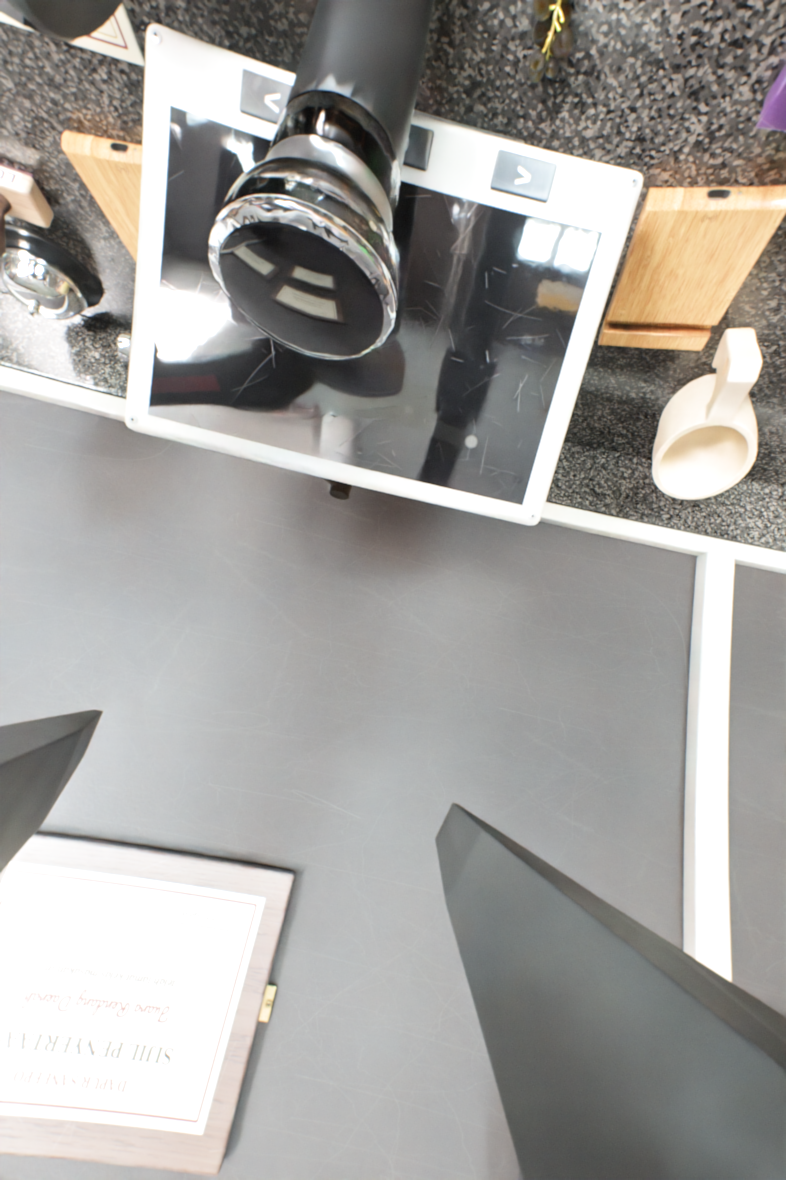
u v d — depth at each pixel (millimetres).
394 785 573
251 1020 501
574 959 93
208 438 368
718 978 87
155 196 341
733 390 458
